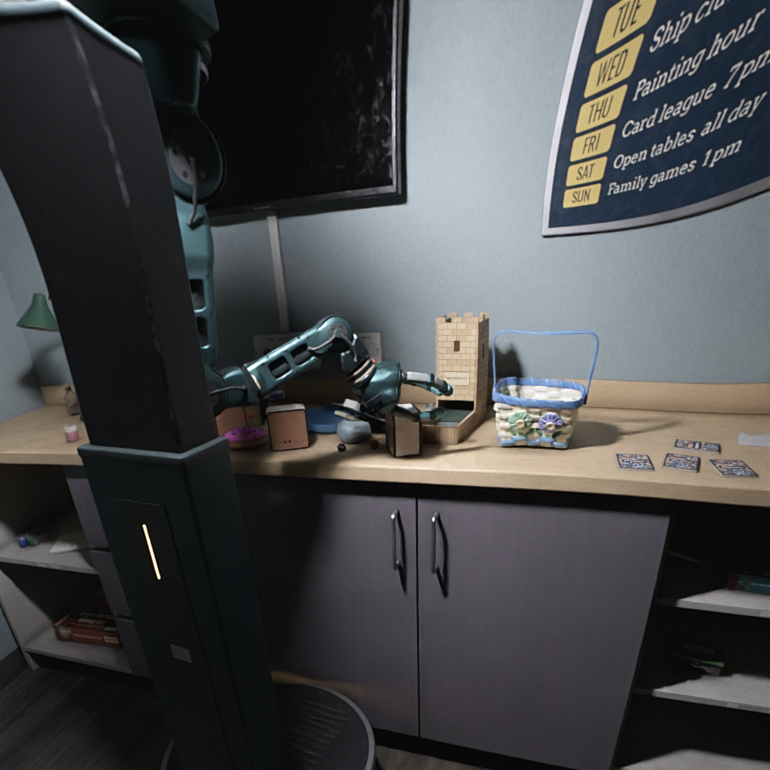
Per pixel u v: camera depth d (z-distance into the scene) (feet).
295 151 4.428
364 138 4.228
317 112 4.258
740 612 3.760
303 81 4.213
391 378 3.479
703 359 4.386
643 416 4.508
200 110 4.540
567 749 4.747
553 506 3.733
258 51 4.251
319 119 4.273
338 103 4.189
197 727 3.859
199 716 3.773
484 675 4.650
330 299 5.181
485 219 4.417
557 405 3.653
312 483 4.279
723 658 4.323
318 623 4.992
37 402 6.901
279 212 4.918
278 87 4.283
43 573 7.176
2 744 6.086
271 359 3.309
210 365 3.183
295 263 5.113
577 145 3.988
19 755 5.928
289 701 5.119
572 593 4.005
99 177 2.188
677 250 4.110
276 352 3.307
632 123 3.883
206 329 3.134
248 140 4.508
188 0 2.367
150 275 2.351
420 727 5.216
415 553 4.280
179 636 3.415
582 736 4.622
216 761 3.968
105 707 6.508
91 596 7.467
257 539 4.742
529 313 4.673
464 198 4.390
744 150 3.825
